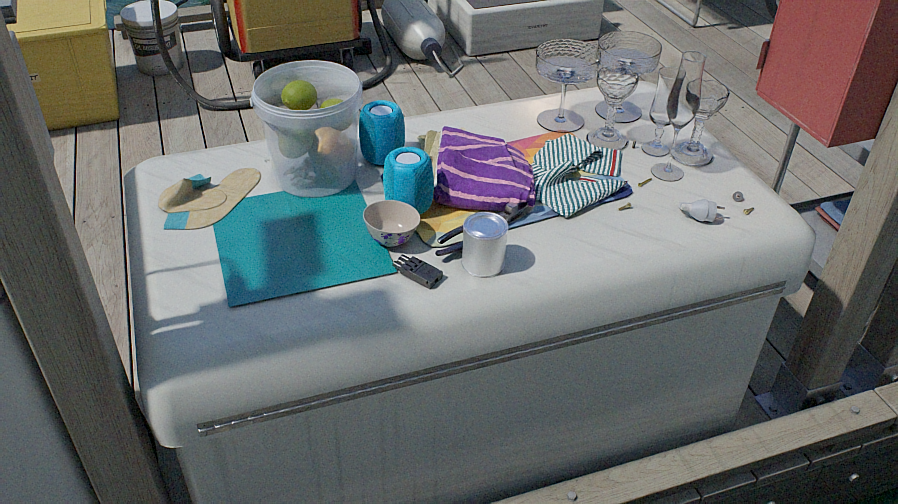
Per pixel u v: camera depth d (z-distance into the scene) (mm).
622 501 1648
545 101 1804
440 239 1349
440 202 1475
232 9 3061
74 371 1122
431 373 1341
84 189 2609
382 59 3367
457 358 1342
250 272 1342
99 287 2243
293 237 1416
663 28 3652
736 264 1443
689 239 1438
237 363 1213
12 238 970
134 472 1283
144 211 1472
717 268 1432
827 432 1789
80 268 1053
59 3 2848
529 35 3419
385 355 1285
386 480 1526
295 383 1255
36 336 1066
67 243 1003
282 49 3134
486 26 3326
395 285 1330
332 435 1394
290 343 1235
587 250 1409
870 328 1920
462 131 1544
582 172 1586
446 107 3060
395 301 1301
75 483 1269
